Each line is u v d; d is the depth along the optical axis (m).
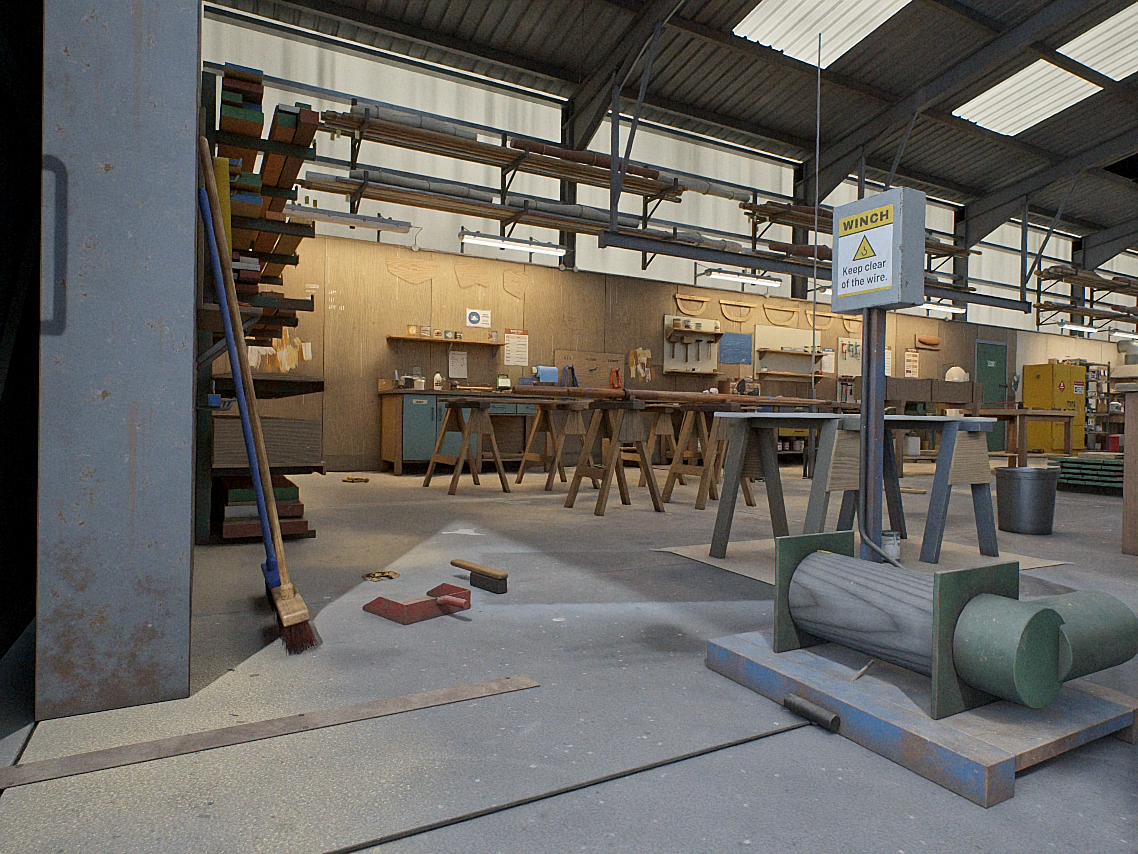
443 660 1.700
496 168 8.111
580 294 8.414
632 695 1.505
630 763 1.209
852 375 10.729
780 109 9.121
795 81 8.578
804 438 10.147
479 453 7.135
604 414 4.710
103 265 1.368
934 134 10.011
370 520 3.905
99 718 1.349
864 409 1.844
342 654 1.730
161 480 1.421
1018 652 1.167
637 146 9.062
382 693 1.493
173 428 1.430
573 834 1.000
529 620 2.045
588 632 1.940
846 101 9.050
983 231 11.880
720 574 2.695
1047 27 7.299
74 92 1.342
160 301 1.416
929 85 8.526
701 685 1.568
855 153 9.480
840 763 1.221
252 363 6.682
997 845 0.991
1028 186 11.242
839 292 1.914
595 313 8.520
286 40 6.999
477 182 8.000
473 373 7.768
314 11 6.686
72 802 1.060
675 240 8.573
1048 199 12.485
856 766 1.212
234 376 2.104
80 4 1.345
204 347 3.105
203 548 3.030
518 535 3.498
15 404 1.857
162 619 1.426
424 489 5.568
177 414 1.433
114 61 1.372
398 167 7.561
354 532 3.503
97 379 1.366
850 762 1.226
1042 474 3.774
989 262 12.835
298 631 1.718
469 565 2.458
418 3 6.876
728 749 1.266
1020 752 1.129
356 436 7.163
